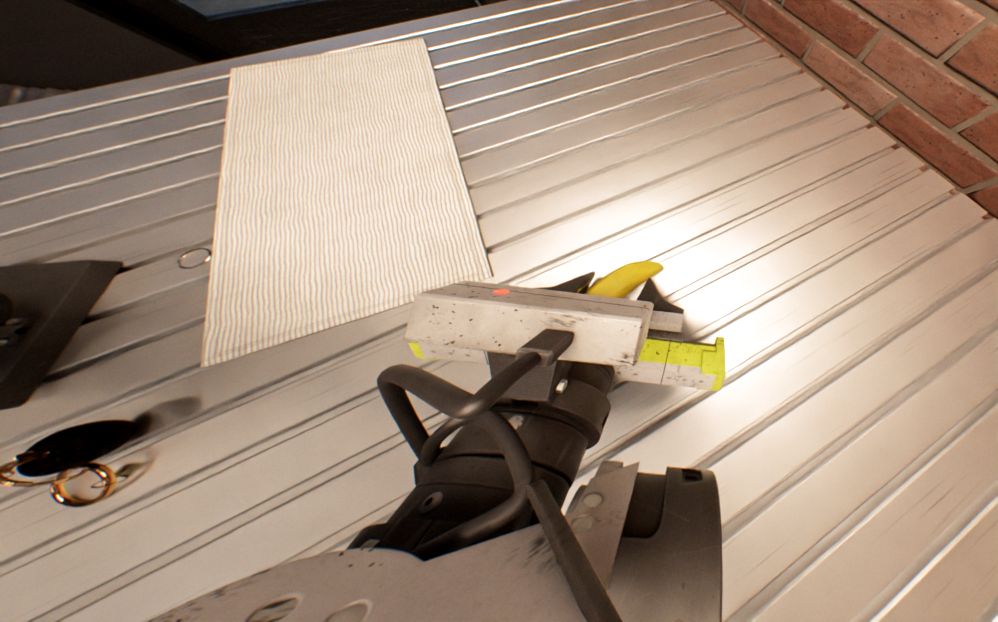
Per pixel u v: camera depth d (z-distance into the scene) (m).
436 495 0.095
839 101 0.395
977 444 0.235
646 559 0.085
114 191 0.288
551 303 0.116
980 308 0.283
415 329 0.108
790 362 0.254
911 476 0.226
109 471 0.195
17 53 0.876
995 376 0.258
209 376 0.228
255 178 0.297
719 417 0.234
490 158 0.327
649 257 0.288
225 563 0.186
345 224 0.282
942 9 0.363
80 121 0.320
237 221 0.278
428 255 0.273
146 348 0.234
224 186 0.292
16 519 0.190
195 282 0.261
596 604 0.060
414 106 0.348
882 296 0.283
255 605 0.056
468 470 0.102
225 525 0.202
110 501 0.196
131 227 0.274
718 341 0.192
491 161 0.325
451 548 0.074
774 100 0.389
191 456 0.207
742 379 0.246
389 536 0.080
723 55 0.423
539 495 0.082
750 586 0.194
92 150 0.305
